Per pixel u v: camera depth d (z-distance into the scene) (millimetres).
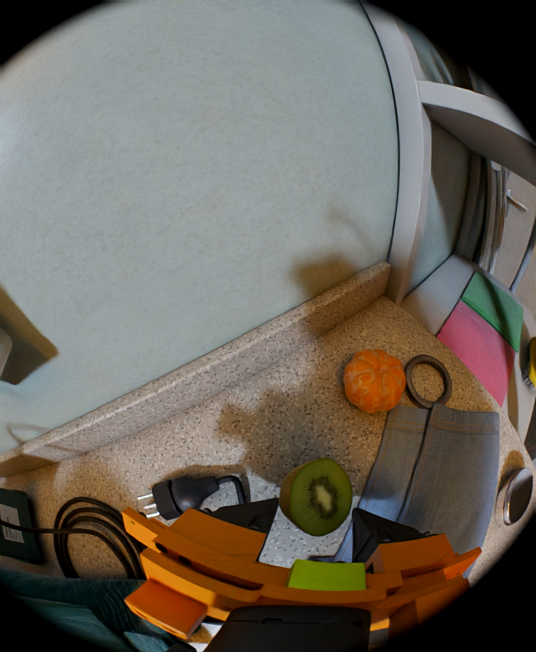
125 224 98
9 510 78
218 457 166
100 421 161
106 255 104
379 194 156
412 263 205
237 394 206
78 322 118
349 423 158
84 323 121
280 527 113
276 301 189
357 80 67
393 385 132
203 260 134
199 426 190
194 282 142
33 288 89
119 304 126
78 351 130
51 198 68
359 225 172
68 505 132
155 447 182
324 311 201
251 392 204
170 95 60
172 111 67
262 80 66
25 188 55
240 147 95
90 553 94
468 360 200
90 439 171
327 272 194
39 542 83
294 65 58
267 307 188
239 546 58
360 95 79
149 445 184
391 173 144
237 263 147
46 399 138
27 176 52
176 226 113
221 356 180
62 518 120
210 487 138
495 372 161
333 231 164
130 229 102
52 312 104
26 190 56
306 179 123
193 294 147
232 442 173
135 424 185
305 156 111
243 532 68
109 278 113
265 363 211
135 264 116
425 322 282
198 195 106
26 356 108
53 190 66
